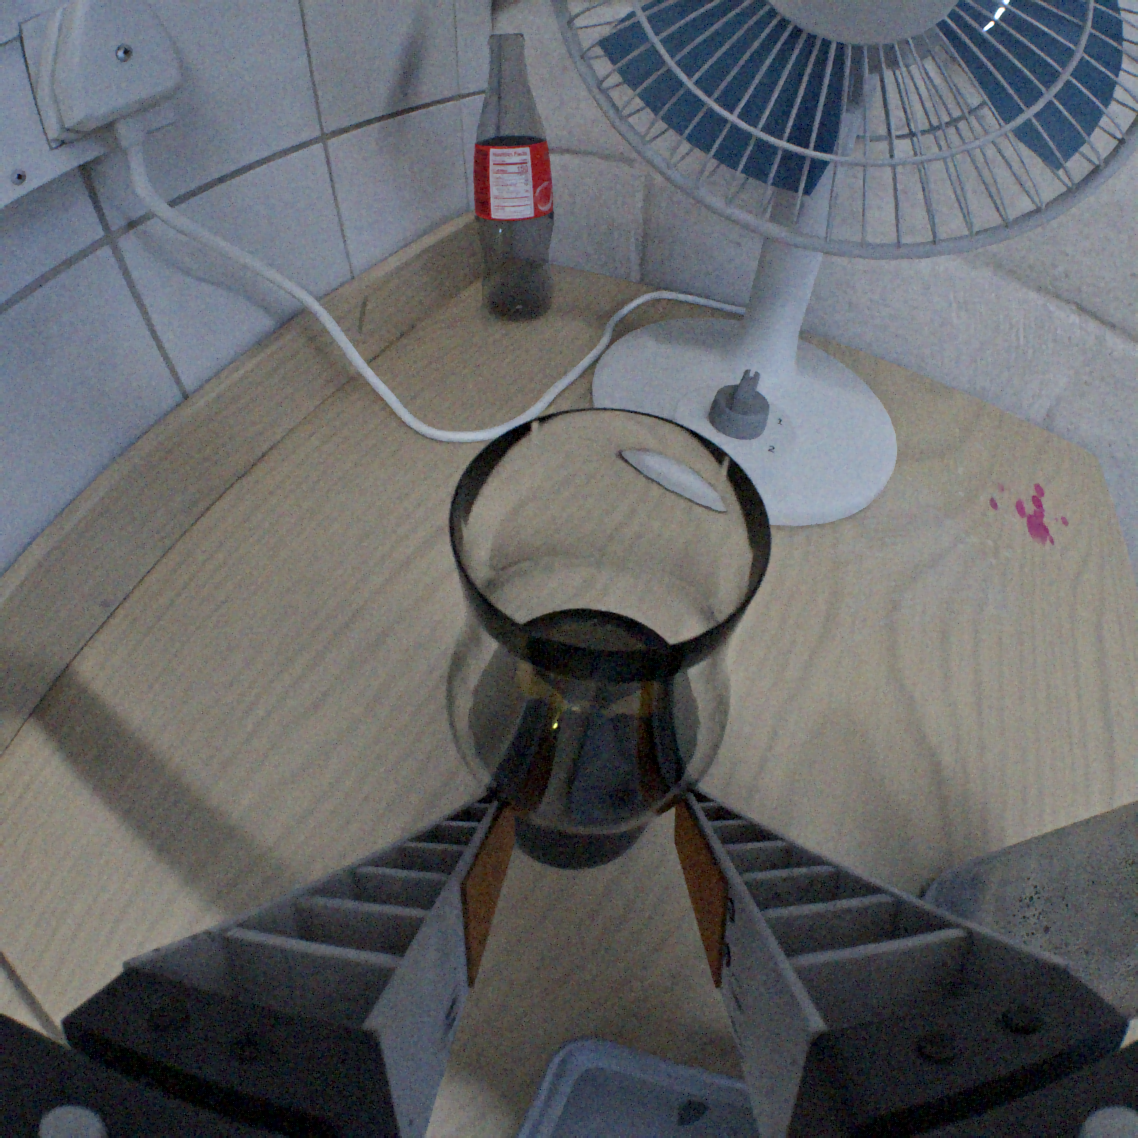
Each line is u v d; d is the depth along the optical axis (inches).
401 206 14.02
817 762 8.51
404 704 9.00
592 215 17.56
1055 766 8.21
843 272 15.22
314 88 9.52
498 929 6.98
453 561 10.79
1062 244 10.93
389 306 14.56
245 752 8.32
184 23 6.00
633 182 15.94
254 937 2.27
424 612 10.08
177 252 8.74
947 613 10.29
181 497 10.60
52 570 8.08
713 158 14.27
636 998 6.44
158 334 9.24
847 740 8.72
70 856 6.84
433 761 8.45
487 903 3.78
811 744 8.70
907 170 12.04
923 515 11.94
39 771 7.62
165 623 9.70
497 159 12.14
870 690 9.28
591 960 6.76
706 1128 5.19
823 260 15.26
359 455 12.57
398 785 8.19
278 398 12.24
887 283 14.76
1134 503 14.69
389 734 8.68
